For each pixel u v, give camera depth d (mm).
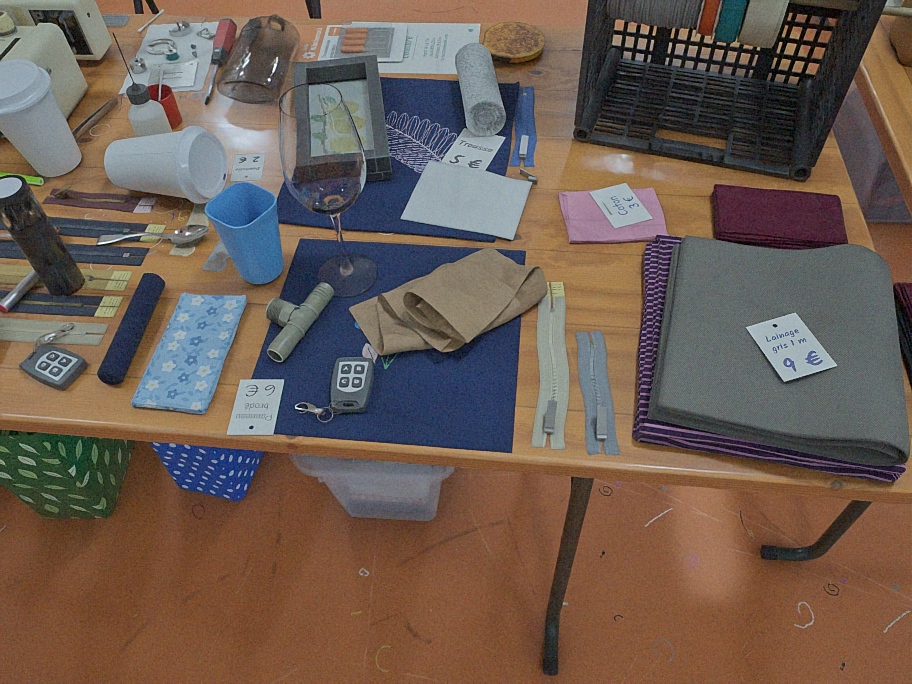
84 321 802
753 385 659
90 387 745
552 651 1271
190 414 721
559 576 1129
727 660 1277
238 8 2802
